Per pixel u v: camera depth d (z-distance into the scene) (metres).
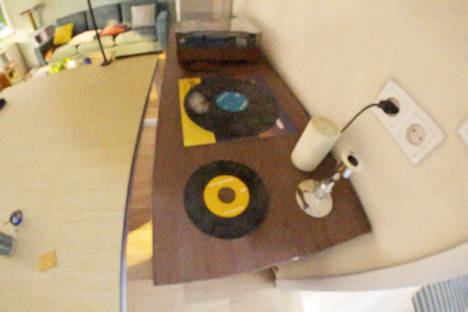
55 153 0.488
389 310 0.710
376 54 0.271
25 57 2.232
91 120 0.589
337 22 0.346
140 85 0.736
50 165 0.458
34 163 0.455
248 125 0.476
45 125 0.565
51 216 0.365
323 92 0.461
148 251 0.955
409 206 0.238
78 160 0.480
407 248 0.231
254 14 0.820
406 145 0.237
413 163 0.226
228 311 0.790
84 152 0.500
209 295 0.838
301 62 0.535
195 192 0.353
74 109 0.627
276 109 0.529
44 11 1.799
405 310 0.680
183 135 0.446
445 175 0.169
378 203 0.313
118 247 0.350
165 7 2.310
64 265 0.302
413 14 0.165
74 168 0.461
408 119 0.228
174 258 0.277
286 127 0.485
